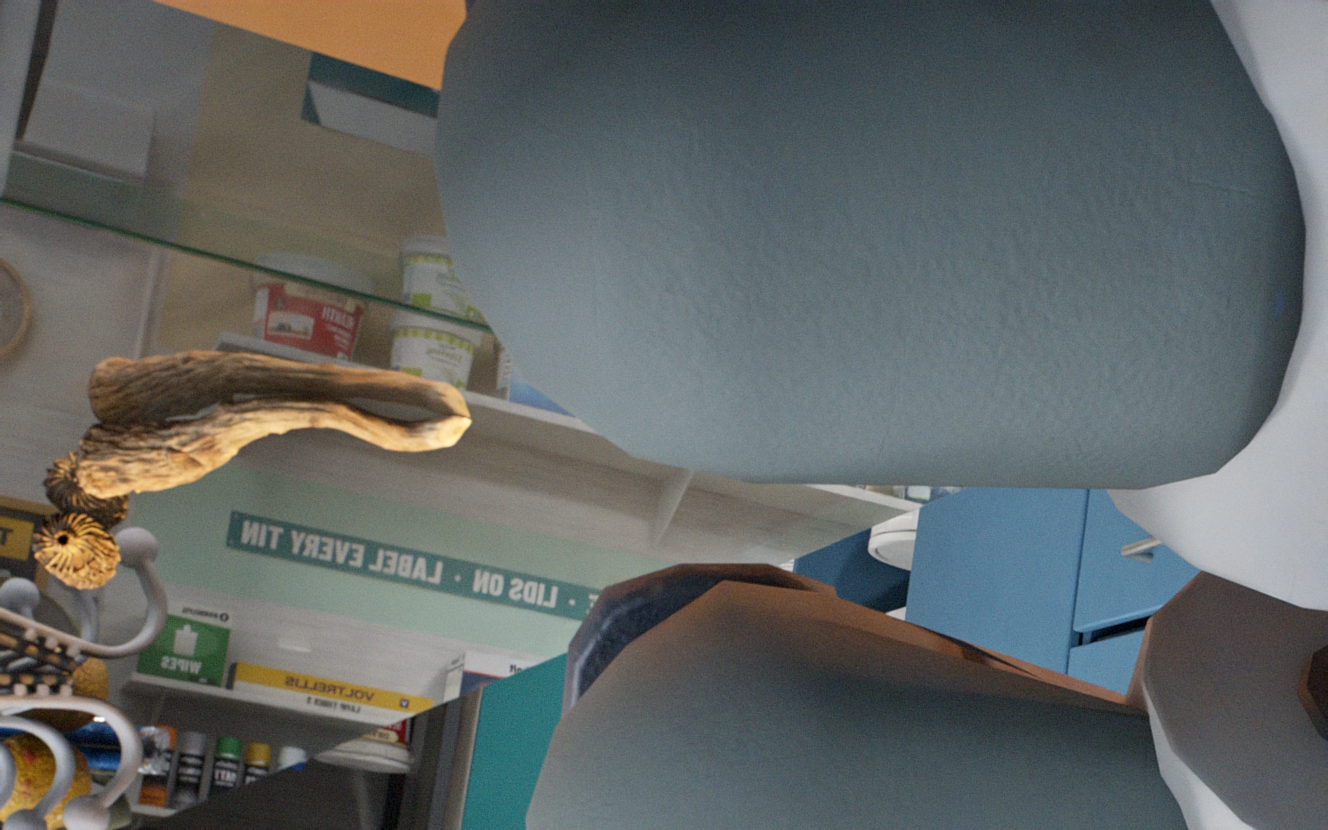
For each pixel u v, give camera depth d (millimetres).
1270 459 96
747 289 86
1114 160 86
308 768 6403
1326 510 96
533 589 692
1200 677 106
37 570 754
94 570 612
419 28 224
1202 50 87
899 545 3718
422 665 852
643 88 84
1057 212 86
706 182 84
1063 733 102
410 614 755
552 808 103
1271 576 99
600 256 86
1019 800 100
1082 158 86
